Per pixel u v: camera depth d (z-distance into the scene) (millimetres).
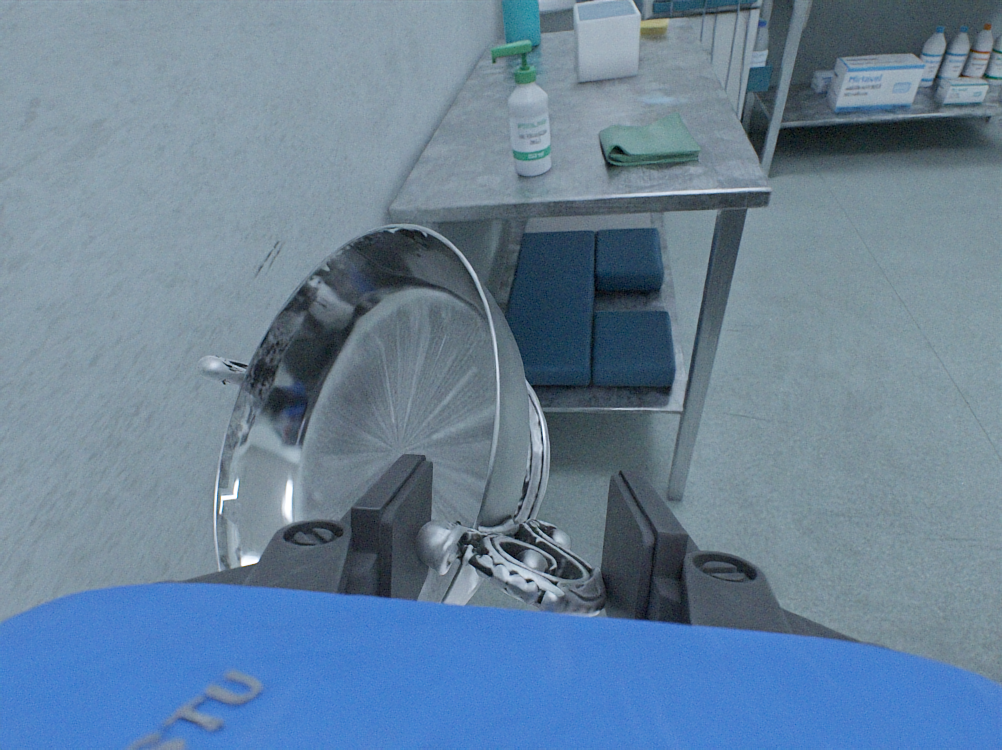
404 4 876
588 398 1127
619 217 1610
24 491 305
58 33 315
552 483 1364
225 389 474
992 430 1294
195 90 430
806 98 2363
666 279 1391
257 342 518
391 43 827
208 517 455
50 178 316
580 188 757
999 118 2512
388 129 823
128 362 374
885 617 1030
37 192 309
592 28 1036
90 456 346
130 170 372
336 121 661
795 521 1199
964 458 1251
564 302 1278
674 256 2018
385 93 808
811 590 1087
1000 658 948
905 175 2228
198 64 432
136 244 378
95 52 341
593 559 1202
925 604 1036
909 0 2256
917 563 1095
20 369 302
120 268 366
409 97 909
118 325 365
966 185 2112
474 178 830
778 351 1589
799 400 1445
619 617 101
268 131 527
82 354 340
